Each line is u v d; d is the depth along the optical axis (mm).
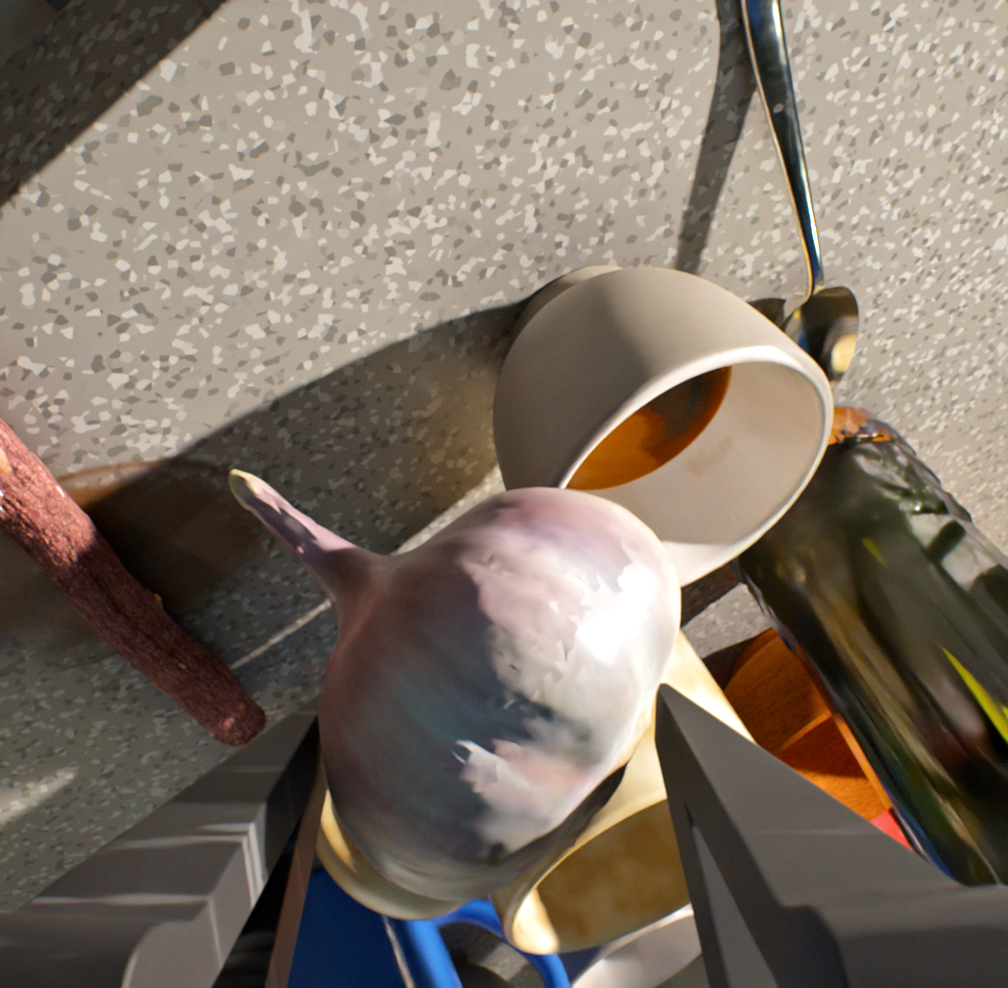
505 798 146
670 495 306
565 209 277
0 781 339
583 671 145
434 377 298
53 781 349
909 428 403
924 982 106
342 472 308
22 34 334
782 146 280
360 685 153
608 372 249
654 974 528
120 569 284
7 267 231
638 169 278
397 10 227
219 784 152
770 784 148
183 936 121
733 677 454
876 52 282
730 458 302
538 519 156
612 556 154
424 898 299
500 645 144
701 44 261
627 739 156
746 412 296
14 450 248
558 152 265
